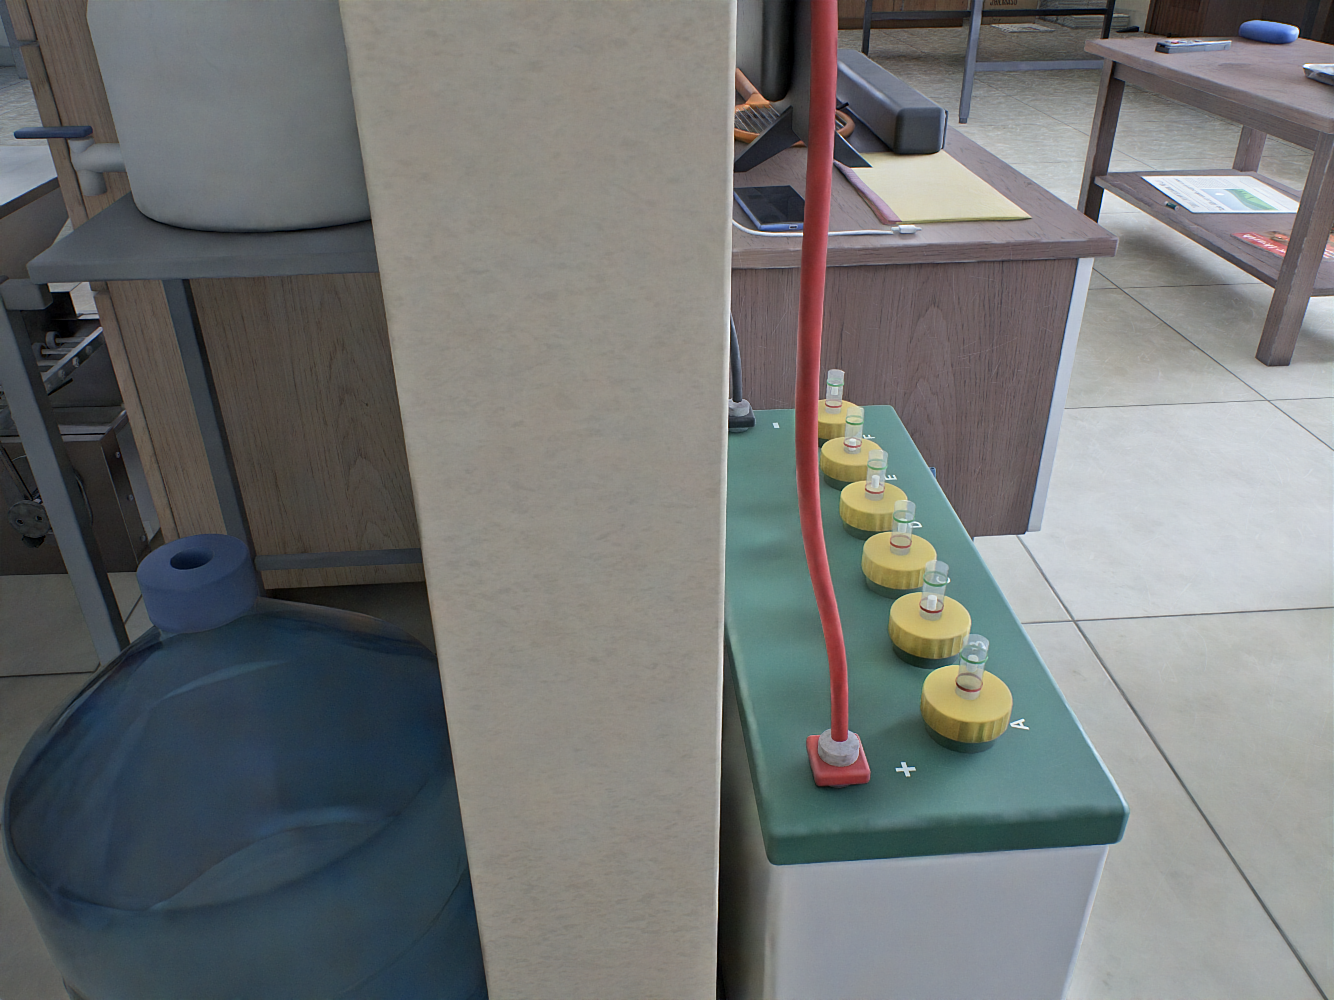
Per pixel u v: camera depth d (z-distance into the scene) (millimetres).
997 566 1443
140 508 1556
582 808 468
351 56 309
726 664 755
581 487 387
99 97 1004
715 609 419
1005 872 585
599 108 321
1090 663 1264
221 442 1115
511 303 350
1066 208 1222
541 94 318
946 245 1115
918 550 730
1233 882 988
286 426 1187
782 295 1145
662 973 530
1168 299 2337
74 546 812
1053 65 3920
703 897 503
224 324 1123
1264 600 1369
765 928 607
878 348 1184
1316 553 1462
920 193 1277
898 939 608
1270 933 940
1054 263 1149
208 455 1121
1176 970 910
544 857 482
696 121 325
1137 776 1105
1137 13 6308
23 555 1433
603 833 477
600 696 437
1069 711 629
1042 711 628
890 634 670
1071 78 4864
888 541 740
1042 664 666
